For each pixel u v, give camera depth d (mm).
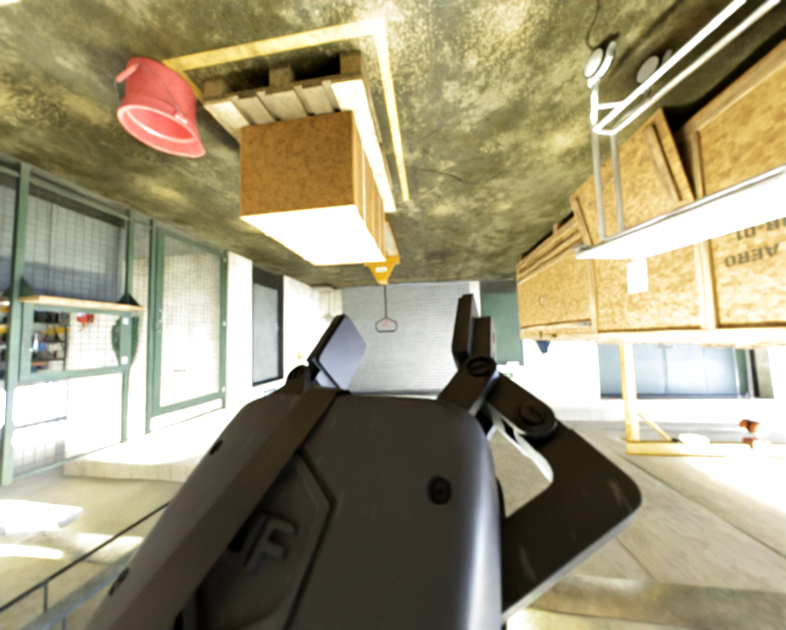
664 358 5704
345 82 1154
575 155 1873
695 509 2673
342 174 1280
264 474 68
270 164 1338
